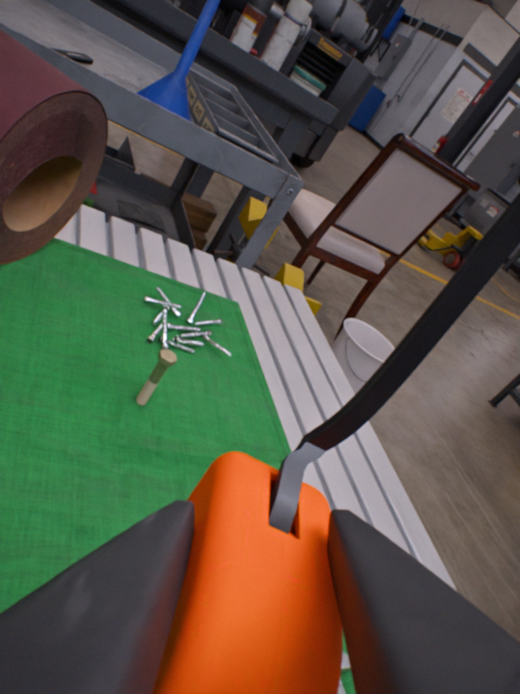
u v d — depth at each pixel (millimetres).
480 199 8581
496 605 1739
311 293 2992
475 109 9545
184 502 114
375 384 122
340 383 680
